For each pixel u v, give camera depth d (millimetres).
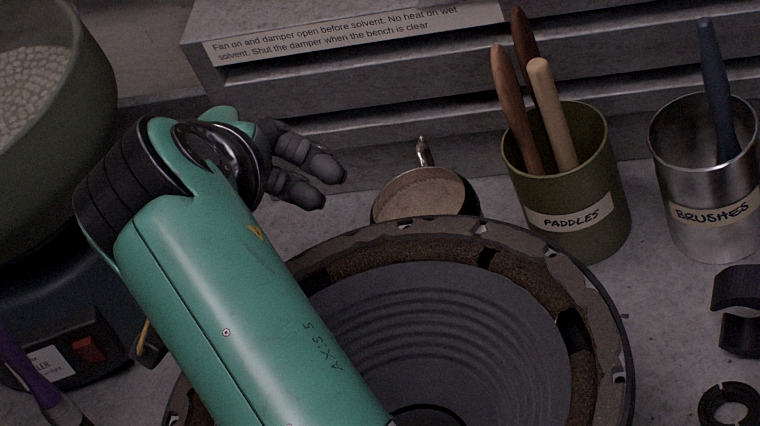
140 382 1109
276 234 1177
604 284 1022
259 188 799
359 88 1071
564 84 1060
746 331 933
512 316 873
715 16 962
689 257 1010
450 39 1039
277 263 688
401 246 921
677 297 991
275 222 1187
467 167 1135
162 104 1266
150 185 691
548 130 960
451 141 1115
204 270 668
